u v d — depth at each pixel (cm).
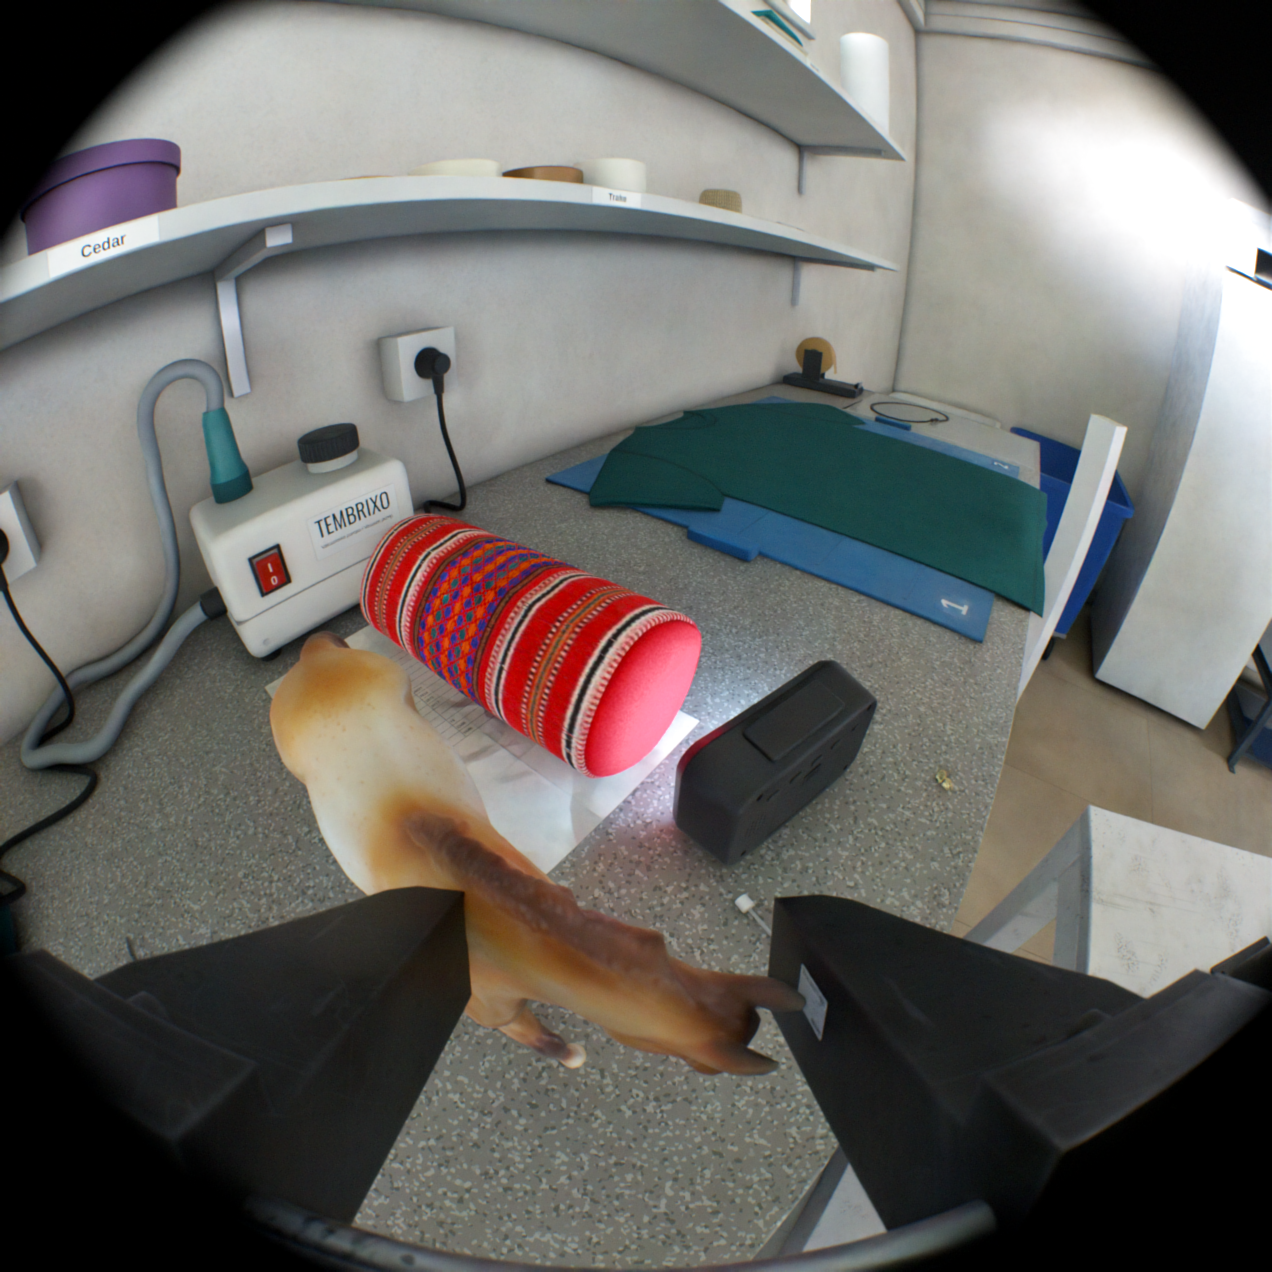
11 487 23.8
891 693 40.8
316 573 42.7
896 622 48.7
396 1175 13.1
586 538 60.8
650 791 33.5
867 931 7.7
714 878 28.4
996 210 165.6
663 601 50.9
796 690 30.4
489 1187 13.5
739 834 26.4
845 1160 45.2
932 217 186.2
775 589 52.9
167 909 21.6
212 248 24.7
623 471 75.3
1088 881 26.7
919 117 160.4
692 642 33.5
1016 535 62.4
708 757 26.6
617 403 93.0
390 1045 5.1
